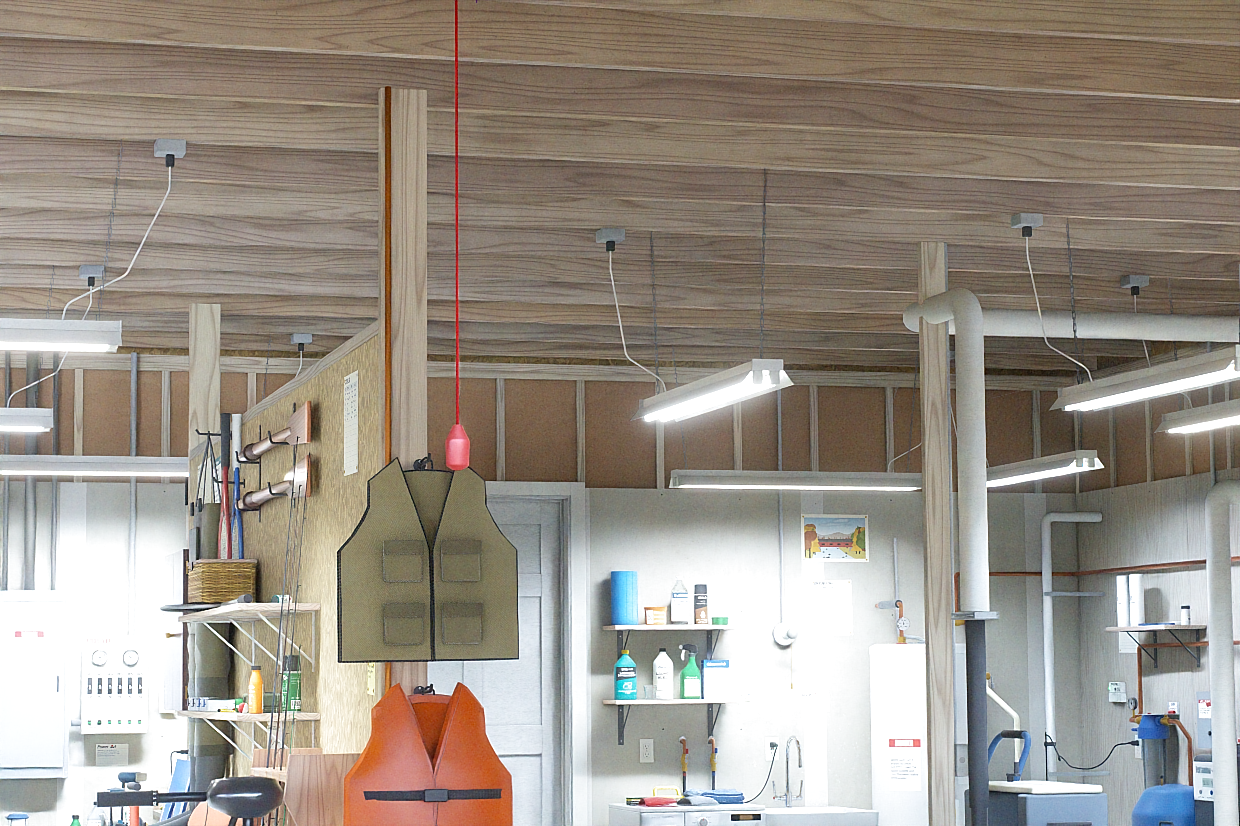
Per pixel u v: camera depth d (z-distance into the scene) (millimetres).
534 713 13467
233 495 9646
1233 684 11702
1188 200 9464
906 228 9830
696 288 11527
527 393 13497
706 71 7087
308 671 8222
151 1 6706
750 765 13603
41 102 7825
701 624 13409
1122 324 10247
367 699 7279
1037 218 9276
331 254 10497
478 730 6994
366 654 6954
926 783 13239
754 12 6475
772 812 13481
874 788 13433
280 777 7341
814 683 13734
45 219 9612
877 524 13908
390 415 7146
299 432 8177
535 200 9466
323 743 7939
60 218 9626
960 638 13969
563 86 7611
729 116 7735
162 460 12051
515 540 13526
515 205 9445
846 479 12890
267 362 12249
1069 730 14082
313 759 7269
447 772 6927
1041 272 10629
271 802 6880
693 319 12154
